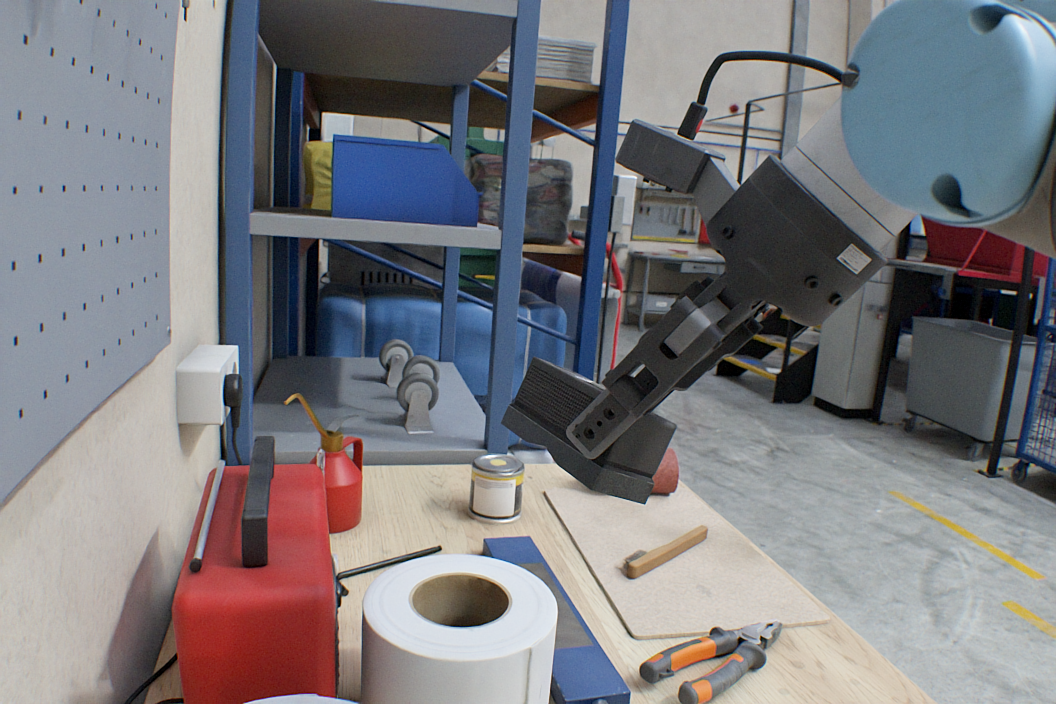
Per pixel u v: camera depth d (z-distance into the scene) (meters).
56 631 0.413
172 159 0.736
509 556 0.823
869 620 2.432
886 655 2.205
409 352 1.563
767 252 0.317
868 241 0.313
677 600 0.783
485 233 1.102
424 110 2.587
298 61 1.496
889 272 4.975
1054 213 0.159
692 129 0.360
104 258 0.483
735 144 8.813
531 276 2.957
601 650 0.657
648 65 8.374
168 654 0.620
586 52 1.949
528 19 1.046
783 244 0.313
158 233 0.629
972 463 4.268
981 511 3.470
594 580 0.823
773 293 0.321
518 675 0.514
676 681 0.649
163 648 0.628
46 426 0.382
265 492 0.538
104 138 0.462
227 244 1.024
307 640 0.485
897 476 3.976
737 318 0.328
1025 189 0.162
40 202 0.359
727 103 8.679
